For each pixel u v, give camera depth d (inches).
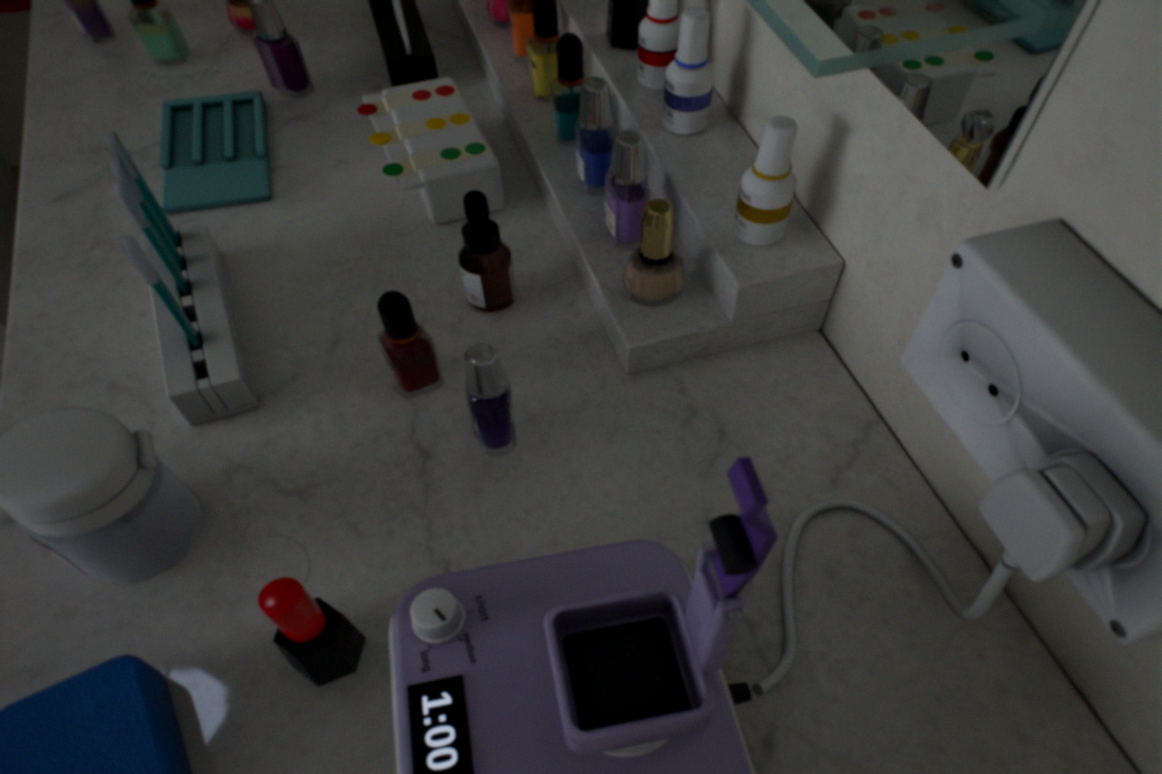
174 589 17.27
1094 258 12.50
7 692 16.09
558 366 20.83
